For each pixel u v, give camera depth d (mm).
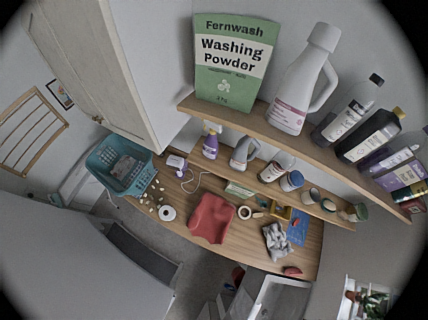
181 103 347
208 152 588
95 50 155
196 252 1352
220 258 1313
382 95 125
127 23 125
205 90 325
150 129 351
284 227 760
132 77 208
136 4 110
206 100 355
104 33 113
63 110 734
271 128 303
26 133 453
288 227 756
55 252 287
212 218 792
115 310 246
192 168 1018
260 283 588
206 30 184
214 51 221
